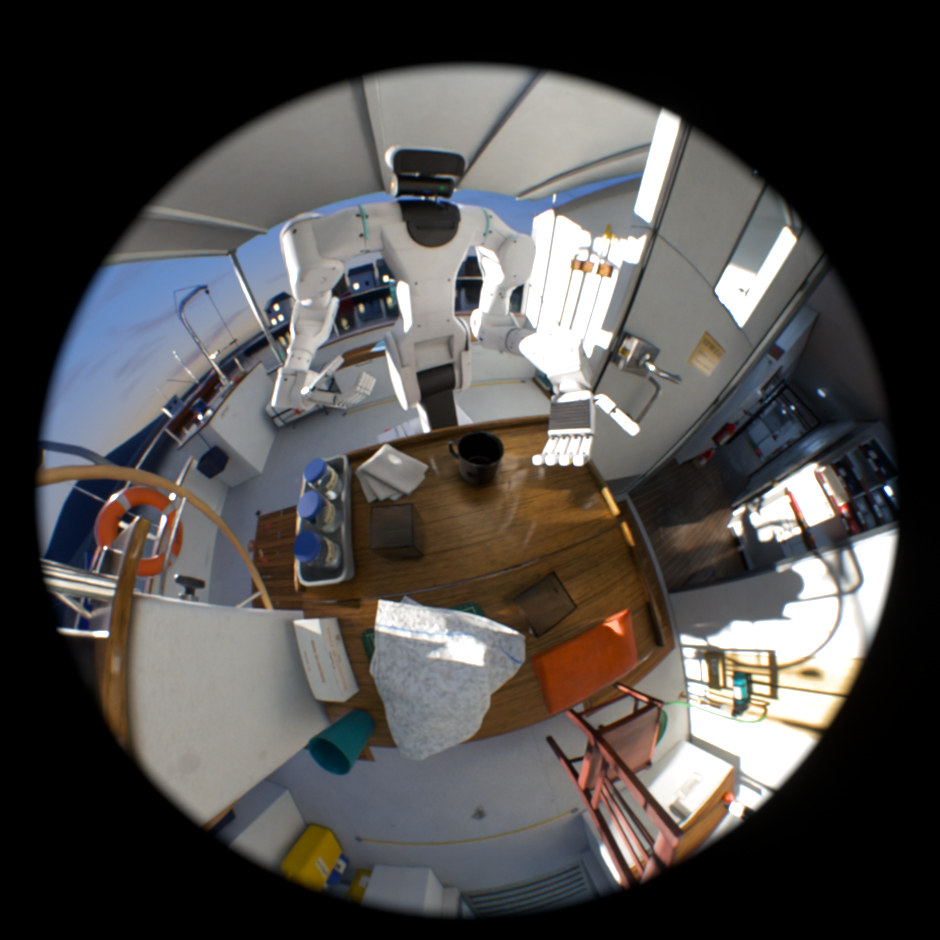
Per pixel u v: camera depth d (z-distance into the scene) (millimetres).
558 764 355
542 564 353
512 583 337
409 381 467
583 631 282
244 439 1099
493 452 433
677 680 490
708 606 508
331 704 187
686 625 637
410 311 308
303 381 297
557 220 550
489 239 197
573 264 729
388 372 1546
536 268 1157
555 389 319
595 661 242
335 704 189
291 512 1166
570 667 242
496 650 247
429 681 208
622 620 256
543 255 965
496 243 209
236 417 968
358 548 363
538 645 277
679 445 738
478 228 165
